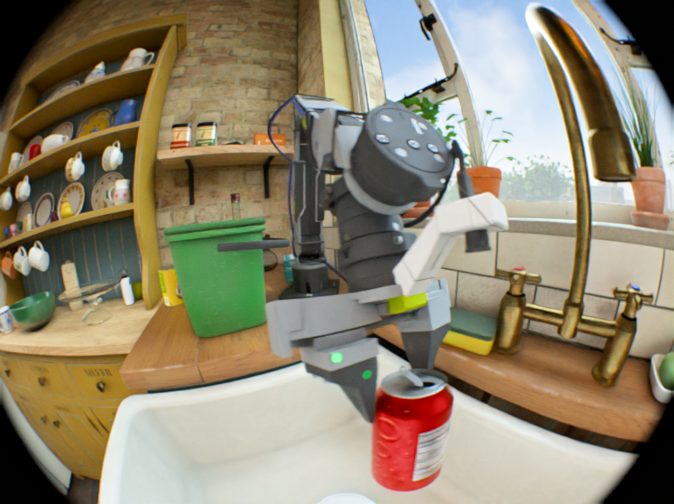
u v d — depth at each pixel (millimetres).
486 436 145
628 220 108
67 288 361
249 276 355
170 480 121
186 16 362
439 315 174
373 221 157
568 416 81
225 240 323
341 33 676
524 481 70
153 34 363
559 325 150
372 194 135
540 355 176
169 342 288
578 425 62
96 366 258
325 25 630
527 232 238
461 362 232
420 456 96
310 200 452
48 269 330
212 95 716
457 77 369
